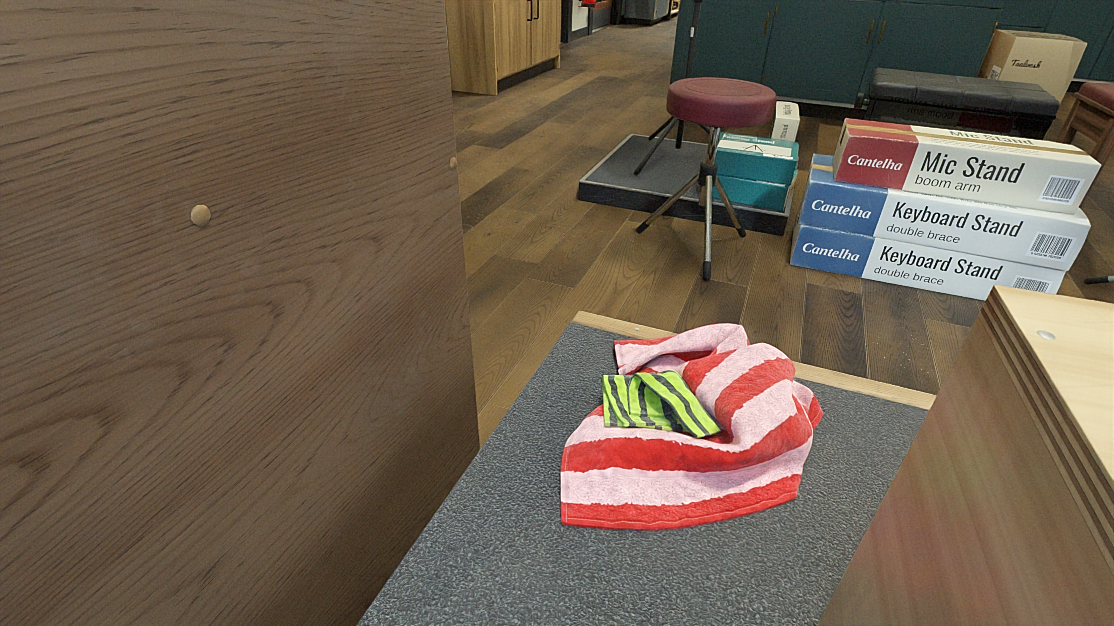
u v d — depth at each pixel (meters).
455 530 0.471
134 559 0.323
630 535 0.471
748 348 0.588
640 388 0.584
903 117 2.027
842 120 3.380
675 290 1.684
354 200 0.428
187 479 0.345
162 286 0.303
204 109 0.302
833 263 1.780
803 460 0.523
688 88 1.600
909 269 1.706
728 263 1.834
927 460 0.257
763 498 0.501
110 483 0.300
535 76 4.251
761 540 0.470
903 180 1.623
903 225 1.648
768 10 3.178
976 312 1.620
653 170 2.323
